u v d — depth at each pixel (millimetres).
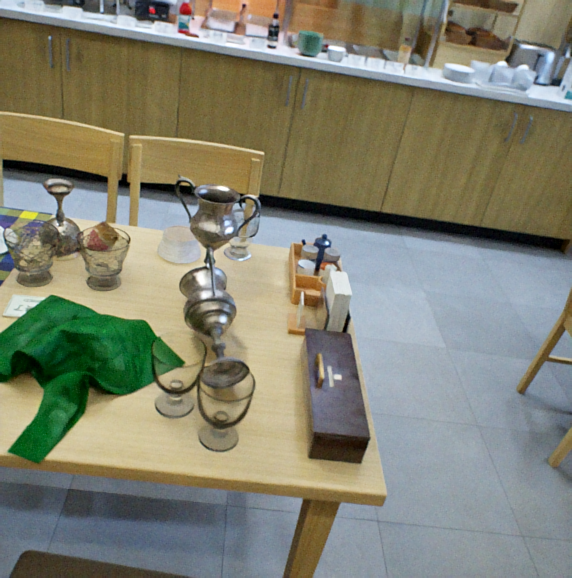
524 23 3467
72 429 906
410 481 1863
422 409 2159
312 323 1246
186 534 1584
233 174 1874
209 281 1097
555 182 3268
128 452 886
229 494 1714
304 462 924
